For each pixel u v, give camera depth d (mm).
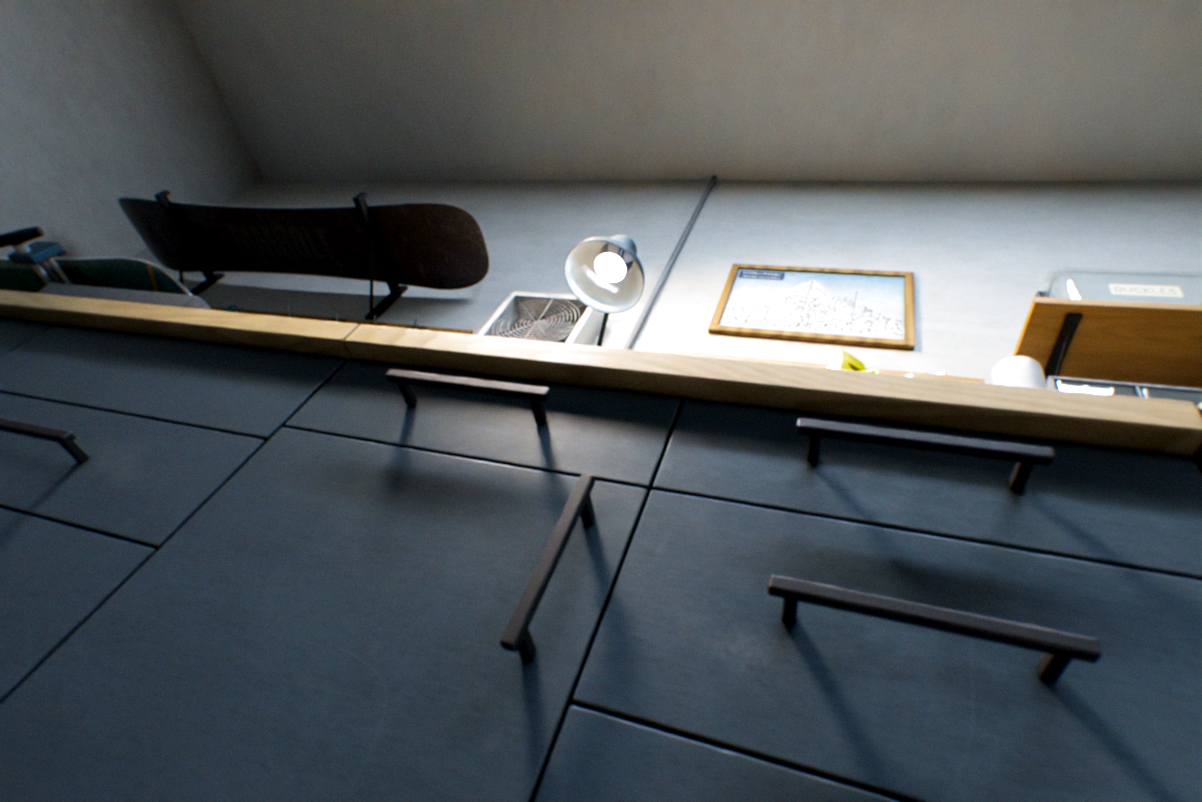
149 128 2645
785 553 500
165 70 2679
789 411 621
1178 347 1180
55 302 982
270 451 680
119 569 581
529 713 432
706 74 2196
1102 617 429
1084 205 1925
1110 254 1712
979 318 1580
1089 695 394
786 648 442
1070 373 1280
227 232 2159
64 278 1183
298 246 2092
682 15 2101
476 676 457
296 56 2666
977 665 416
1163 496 493
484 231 2358
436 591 517
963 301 1642
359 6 2437
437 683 457
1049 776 365
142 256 2619
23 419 791
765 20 2034
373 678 466
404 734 432
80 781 438
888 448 568
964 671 414
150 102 2638
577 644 465
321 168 3014
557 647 466
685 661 445
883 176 2227
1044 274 1684
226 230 2154
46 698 490
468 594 511
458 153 2720
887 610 408
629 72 2274
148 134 2644
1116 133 1934
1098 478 514
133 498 652
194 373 821
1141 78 1833
